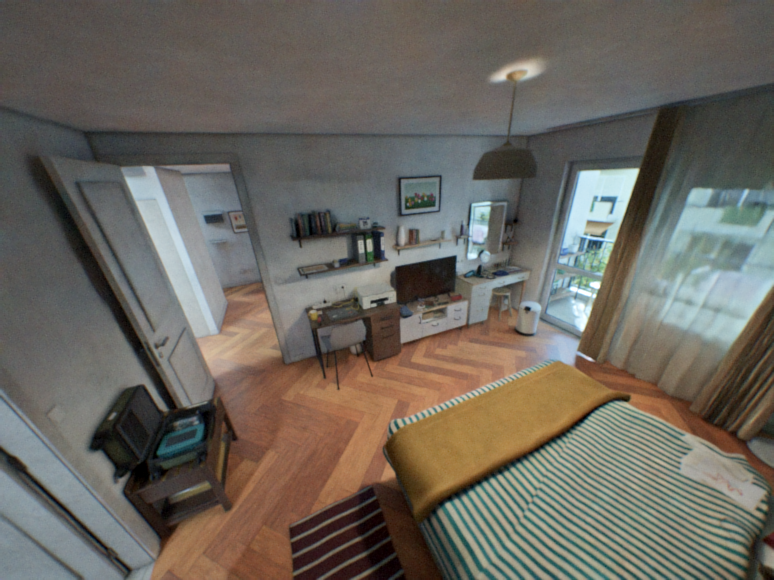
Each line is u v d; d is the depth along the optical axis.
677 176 2.511
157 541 1.769
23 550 1.301
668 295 2.765
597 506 1.306
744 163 2.147
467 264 4.102
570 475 1.427
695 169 2.187
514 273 3.986
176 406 2.429
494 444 1.641
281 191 2.708
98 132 2.055
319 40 0.900
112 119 1.729
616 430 1.673
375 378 3.151
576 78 1.429
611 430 1.669
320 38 0.888
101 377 1.622
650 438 1.615
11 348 1.155
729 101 2.102
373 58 1.057
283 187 2.701
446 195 3.493
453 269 3.748
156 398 2.146
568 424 1.697
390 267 3.568
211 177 5.329
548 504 1.307
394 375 3.182
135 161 2.188
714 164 2.089
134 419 1.666
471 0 0.736
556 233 3.706
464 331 3.992
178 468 1.715
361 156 2.887
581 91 1.679
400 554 1.670
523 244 4.120
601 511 1.286
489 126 2.769
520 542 1.179
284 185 2.698
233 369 3.441
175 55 0.949
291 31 0.838
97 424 1.510
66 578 1.453
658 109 2.316
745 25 0.963
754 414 2.128
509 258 4.270
